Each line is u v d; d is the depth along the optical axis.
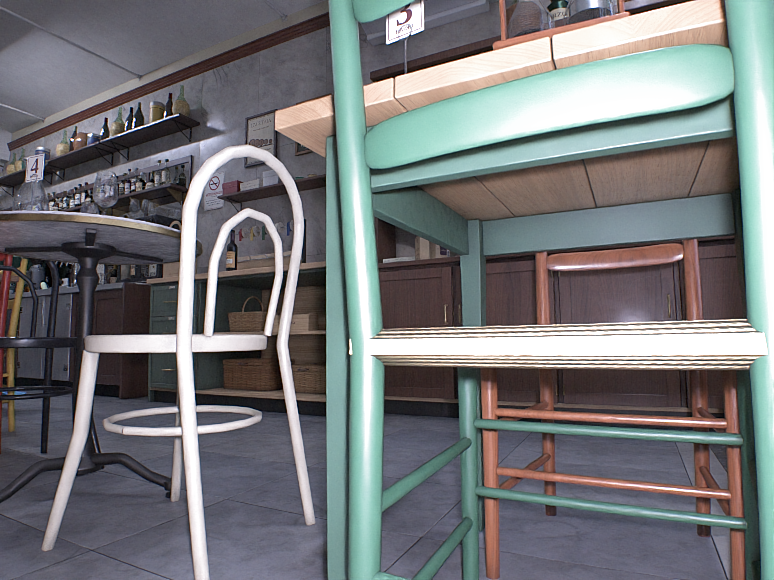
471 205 1.036
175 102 4.315
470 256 1.152
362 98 0.492
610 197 0.980
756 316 0.323
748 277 0.330
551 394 1.208
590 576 0.877
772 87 0.310
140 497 1.358
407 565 0.945
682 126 0.469
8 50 4.511
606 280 2.356
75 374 1.372
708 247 2.160
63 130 5.514
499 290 2.597
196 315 3.301
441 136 0.428
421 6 0.646
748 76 0.319
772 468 0.308
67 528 1.114
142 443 2.080
